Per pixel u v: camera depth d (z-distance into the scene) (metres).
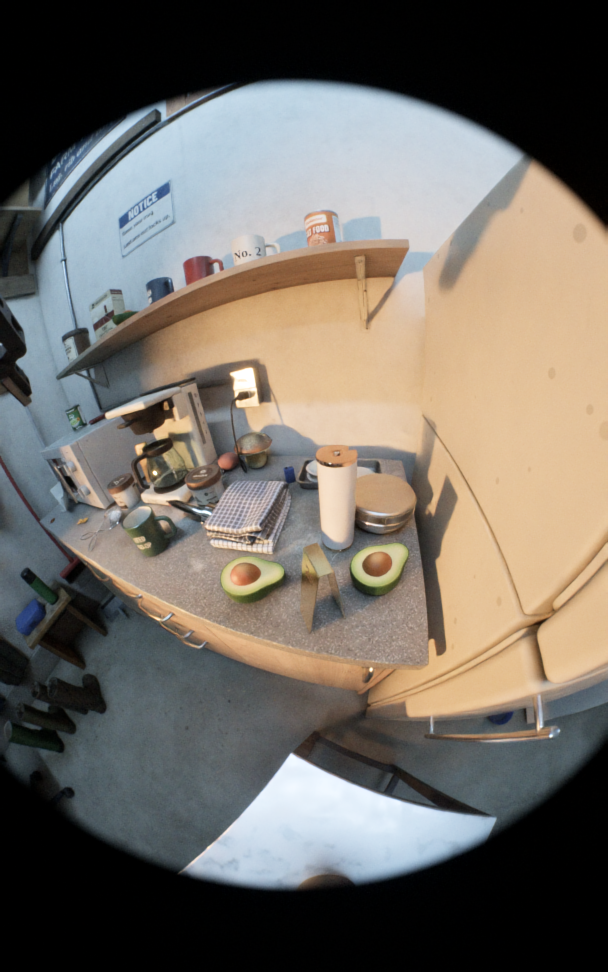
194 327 0.614
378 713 0.470
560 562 0.087
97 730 0.513
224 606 0.345
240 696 0.799
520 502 0.145
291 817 0.120
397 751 0.497
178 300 0.400
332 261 0.320
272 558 0.425
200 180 0.285
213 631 0.542
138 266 0.493
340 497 0.340
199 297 0.425
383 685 0.530
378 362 0.552
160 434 0.661
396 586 0.335
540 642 0.083
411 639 0.257
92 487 0.578
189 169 0.251
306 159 0.226
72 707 0.514
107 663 0.871
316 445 0.760
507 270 0.100
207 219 0.380
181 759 0.503
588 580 0.063
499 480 0.183
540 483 0.119
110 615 1.160
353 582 0.330
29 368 0.703
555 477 0.101
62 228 0.333
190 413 0.603
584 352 0.057
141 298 0.572
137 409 0.448
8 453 0.675
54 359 0.839
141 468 0.775
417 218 0.282
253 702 0.774
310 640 0.285
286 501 0.523
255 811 0.128
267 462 0.762
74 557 1.079
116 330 0.454
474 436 0.242
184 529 0.525
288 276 0.396
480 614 0.179
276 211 0.350
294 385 0.660
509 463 0.165
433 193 0.217
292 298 0.506
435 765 0.391
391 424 0.643
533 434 0.126
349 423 0.682
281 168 0.254
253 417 0.763
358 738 0.585
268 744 0.601
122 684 0.782
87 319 0.652
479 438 0.229
